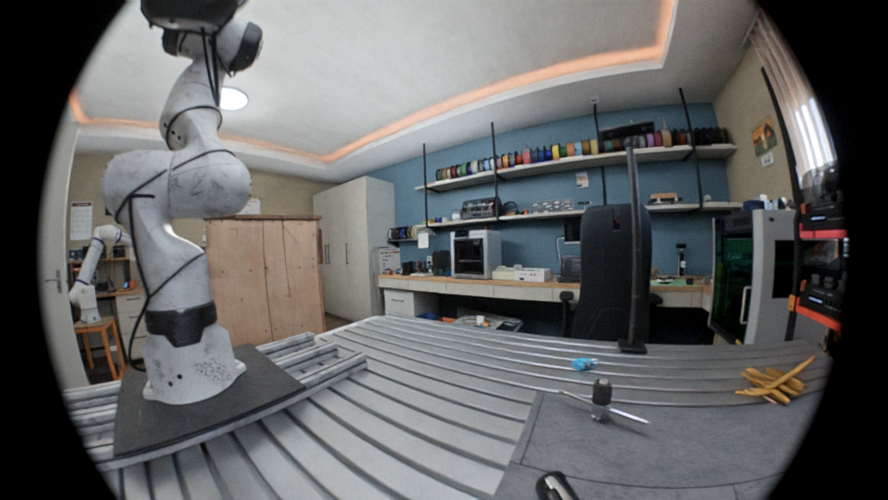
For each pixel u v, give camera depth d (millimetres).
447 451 252
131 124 1328
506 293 2003
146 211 213
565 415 294
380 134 2886
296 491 176
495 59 1624
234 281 931
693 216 1619
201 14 94
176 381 228
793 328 384
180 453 169
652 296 1296
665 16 871
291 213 3617
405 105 2272
